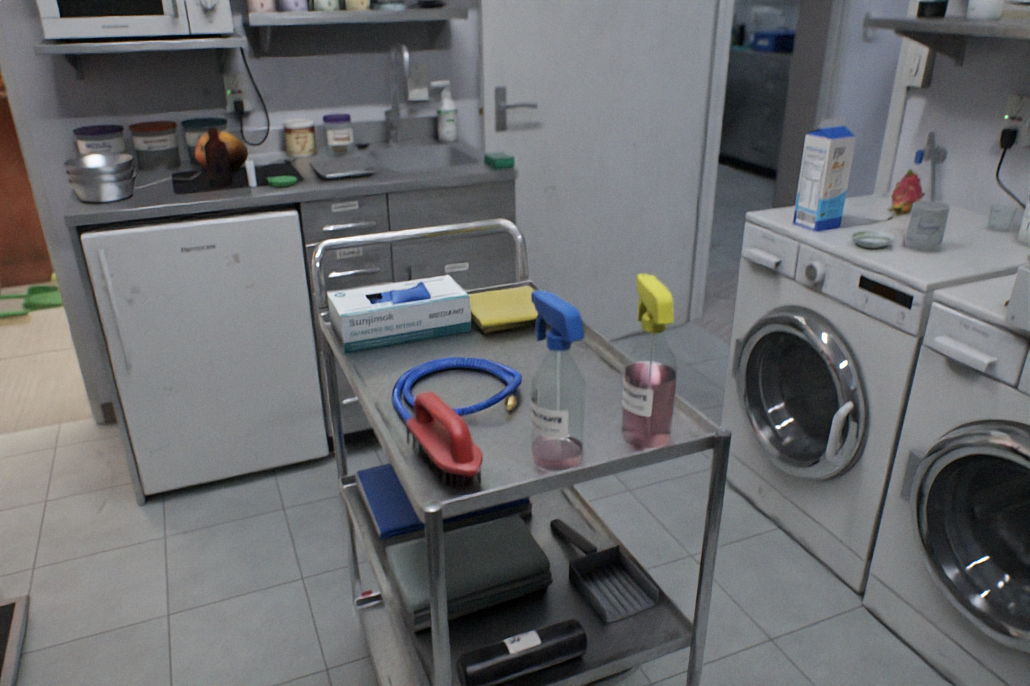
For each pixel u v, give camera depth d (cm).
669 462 258.3
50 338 351.3
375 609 180.1
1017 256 180.4
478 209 244.4
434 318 143.8
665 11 293.6
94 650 188.1
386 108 279.4
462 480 102.3
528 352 139.1
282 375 238.8
